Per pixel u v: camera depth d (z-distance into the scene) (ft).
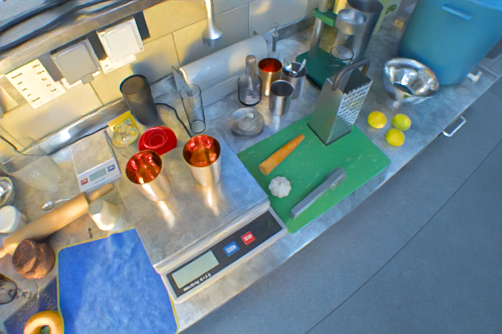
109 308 1.819
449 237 4.488
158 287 1.895
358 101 2.100
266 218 1.935
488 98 6.308
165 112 2.865
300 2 3.211
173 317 1.771
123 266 1.996
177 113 2.822
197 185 1.977
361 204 5.063
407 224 4.733
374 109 2.676
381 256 4.470
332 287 4.283
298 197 2.170
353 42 2.952
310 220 2.053
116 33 1.415
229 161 2.069
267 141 2.501
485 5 1.936
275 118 2.703
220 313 4.220
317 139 2.469
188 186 1.978
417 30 2.638
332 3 3.547
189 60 2.977
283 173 2.304
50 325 1.669
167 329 1.728
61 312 1.761
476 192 4.909
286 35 3.428
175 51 2.781
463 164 5.301
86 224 2.219
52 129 2.592
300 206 1.987
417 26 2.626
